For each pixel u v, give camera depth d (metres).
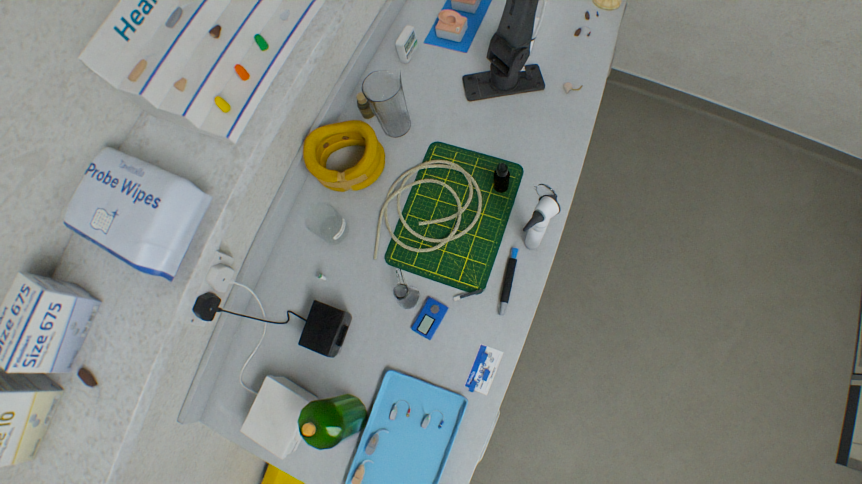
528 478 1.500
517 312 0.826
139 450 0.680
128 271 0.434
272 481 1.172
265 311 0.879
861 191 1.667
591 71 0.972
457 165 0.921
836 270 1.579
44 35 0.357
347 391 0.813
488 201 0.897
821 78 1.373
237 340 0.866
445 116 0.973
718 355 1.549
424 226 0.895
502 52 0.858
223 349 0.841
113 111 0.467
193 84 0.448
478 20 1.050
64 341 0.387
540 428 1.555
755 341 1.544
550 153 0.918
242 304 0.866
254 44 0.492
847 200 1.664
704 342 1.573
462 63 1.014
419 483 0.743
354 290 0.873
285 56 0.492
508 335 0.814
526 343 1.661
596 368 1.599
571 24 1.022
